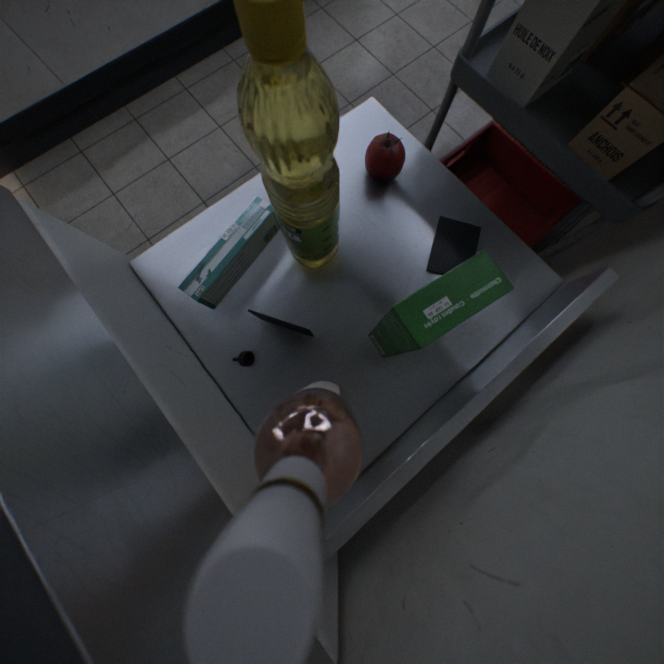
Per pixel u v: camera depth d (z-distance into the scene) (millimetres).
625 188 462
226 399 348
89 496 134
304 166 189
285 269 381
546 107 493
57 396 156
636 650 117
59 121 1054
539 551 177
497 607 168
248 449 305
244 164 1104
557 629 140
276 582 51
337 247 365
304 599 50
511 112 475
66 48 904
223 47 1218
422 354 360
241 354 335
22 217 249
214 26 1104
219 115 1149
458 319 200
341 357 357
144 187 1075
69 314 212
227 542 53
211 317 365
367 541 317
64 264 257
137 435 186
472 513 242
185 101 1161
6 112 926
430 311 201
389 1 1295
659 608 122
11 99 911
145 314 322
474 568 199
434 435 283
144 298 352
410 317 200
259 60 140
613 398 238
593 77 509
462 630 171
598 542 159
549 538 180
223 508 207
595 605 138
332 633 212
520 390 355
